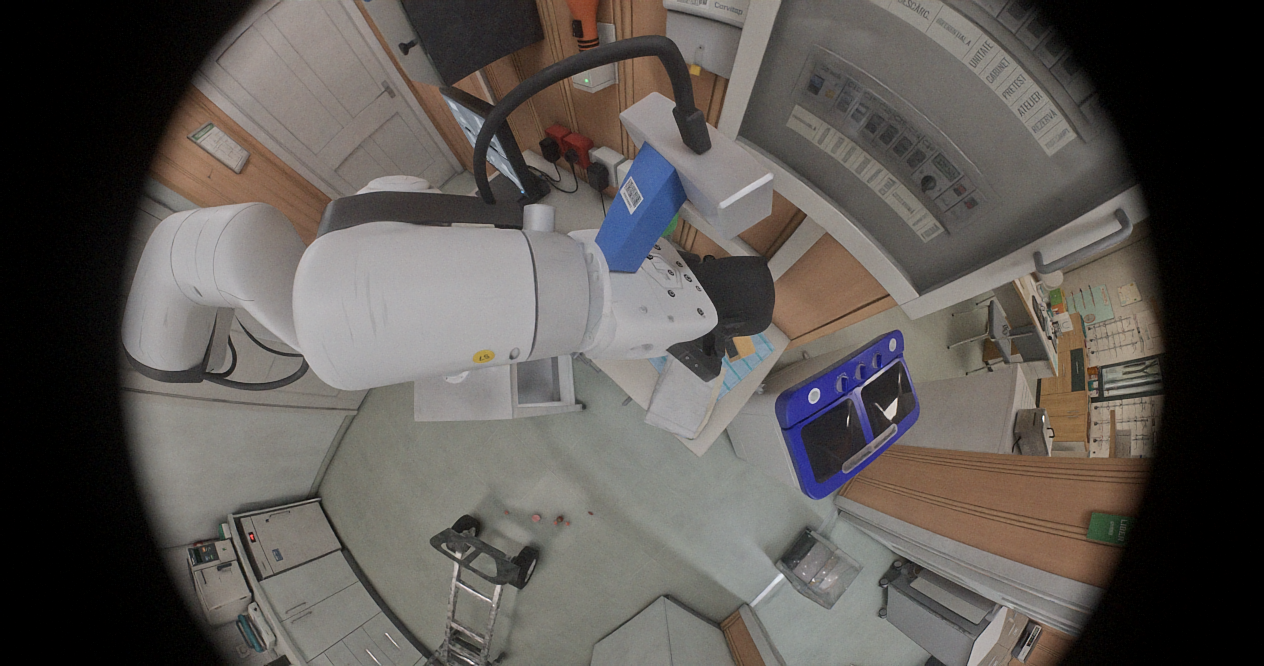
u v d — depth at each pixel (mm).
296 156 617
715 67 215
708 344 214
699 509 1282
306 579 585
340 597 715
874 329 1509
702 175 81
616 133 498
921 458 889
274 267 79
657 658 691
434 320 81
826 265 401
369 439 1322
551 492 1299
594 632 1084
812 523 1238
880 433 688
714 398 618
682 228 654
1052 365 700
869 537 1185
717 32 171
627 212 115
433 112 1168
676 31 193
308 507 992
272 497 727
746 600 1133
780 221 409
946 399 930
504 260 98
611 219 126
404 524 1199
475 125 446
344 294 56
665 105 93
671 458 1346
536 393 1104
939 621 507
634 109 100
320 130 660
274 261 78
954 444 738
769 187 76
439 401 588
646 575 1190
